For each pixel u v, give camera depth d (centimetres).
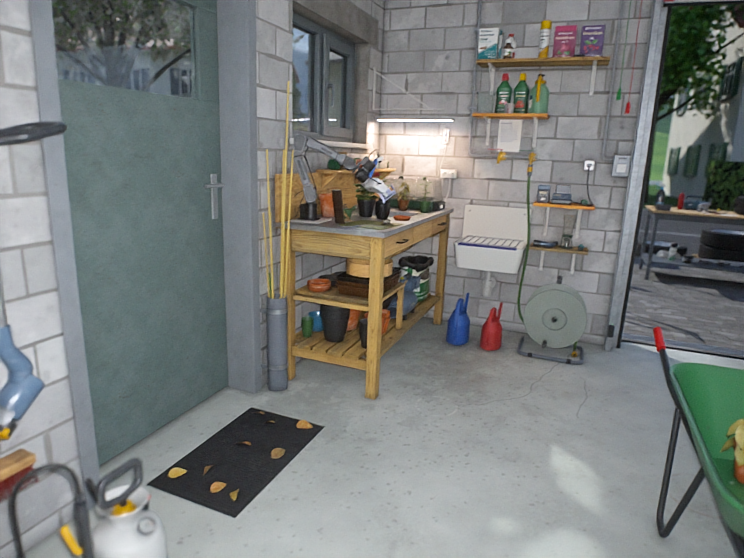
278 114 245.5
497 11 322.2
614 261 326.5
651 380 285.4
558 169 328.1
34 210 138.8
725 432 155.1
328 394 256.8
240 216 235.7
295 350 266.7
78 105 163.7
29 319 141.3
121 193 184.4
